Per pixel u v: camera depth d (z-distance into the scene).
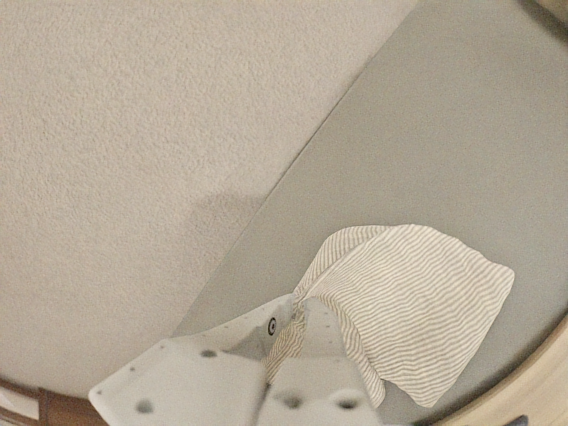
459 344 0.063
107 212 0.208
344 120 0.195
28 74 0.087
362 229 0.125
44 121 0.123
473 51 0.110
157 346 0.052
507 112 0.086
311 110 0.271
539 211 0.062
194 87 0.195
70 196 0.174
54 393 0.265
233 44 0.188
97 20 0.106
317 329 0.072
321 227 0.166
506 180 0.081
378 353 0.095
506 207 0.078
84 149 0.164
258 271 0.195
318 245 0.161
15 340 0.165
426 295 0.089
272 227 0.207
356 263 0.100
